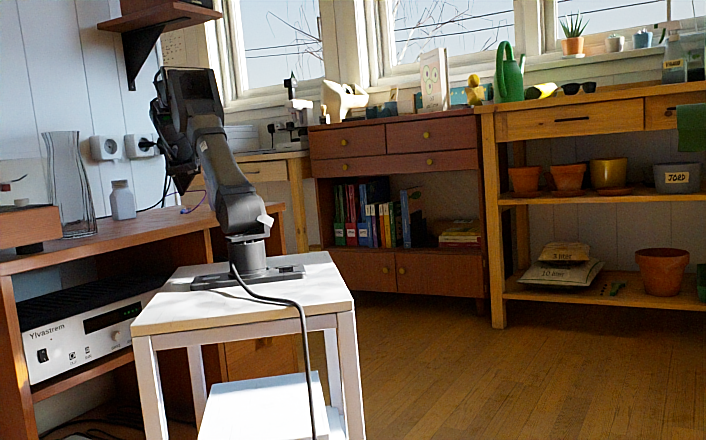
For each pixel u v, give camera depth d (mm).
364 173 2532
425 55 2506
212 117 1084
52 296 1224
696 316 2202
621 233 2428
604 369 1802
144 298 1172
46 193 1408
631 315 2277
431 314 2514
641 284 2190
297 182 2631
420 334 2270
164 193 1676
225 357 1333
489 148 2157
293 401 1016
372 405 1695
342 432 1099
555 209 2548
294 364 1559
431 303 2680
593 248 2495
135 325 768
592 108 1953
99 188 1531
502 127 2132
